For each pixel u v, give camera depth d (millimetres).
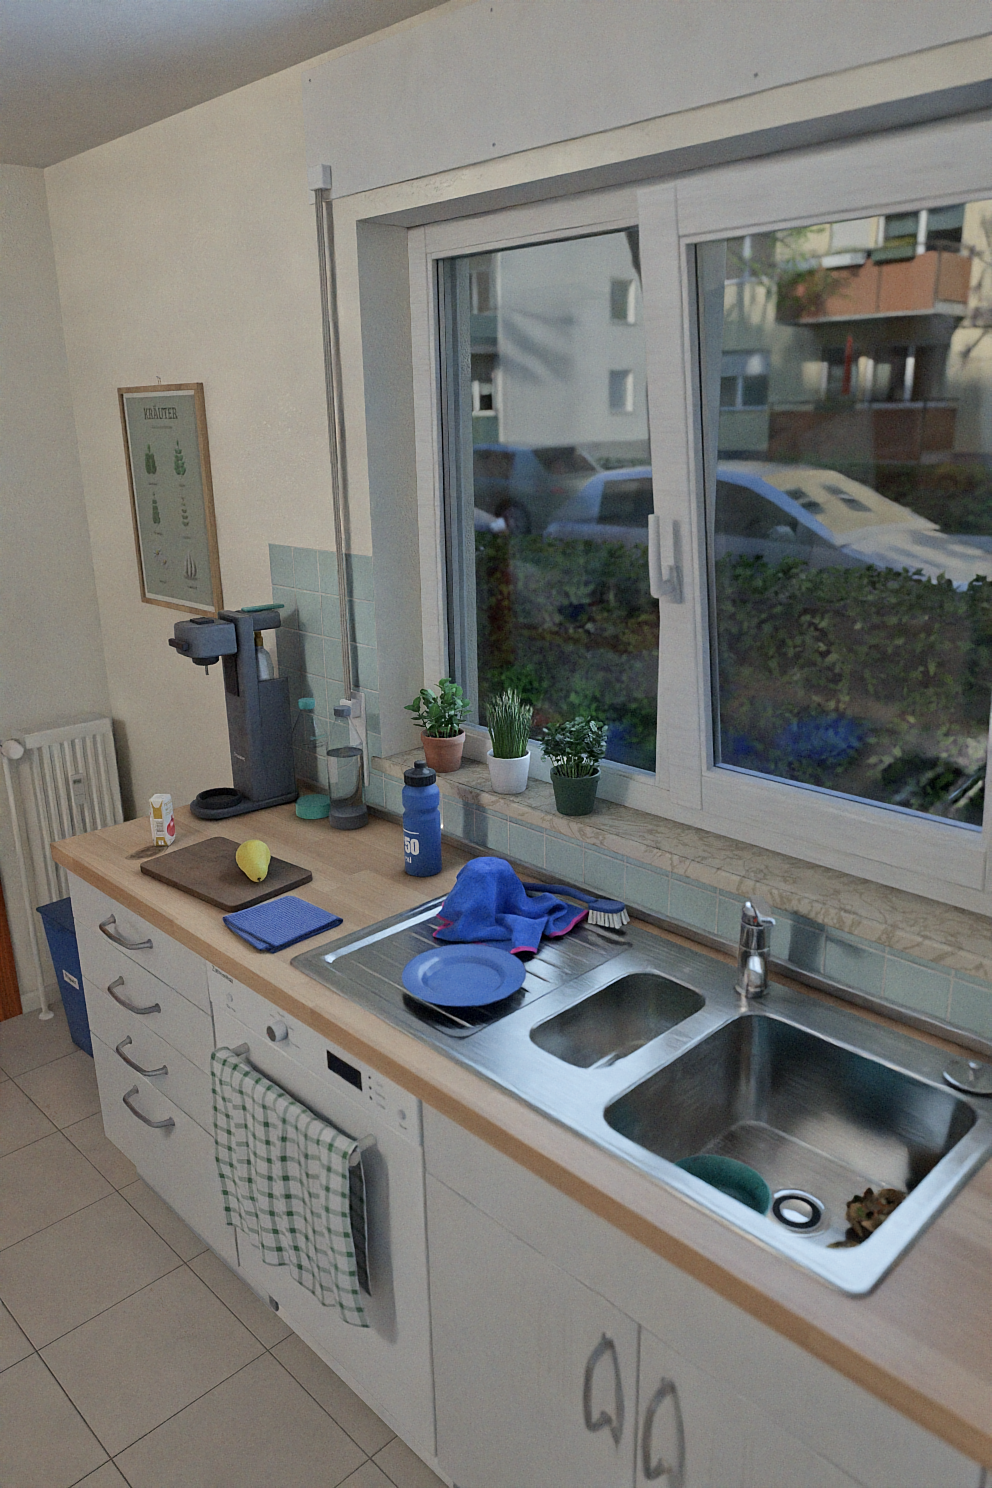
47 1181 2641
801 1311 1088
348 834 2353
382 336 2194
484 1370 1579
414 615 2403
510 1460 1582
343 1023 1619
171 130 2476
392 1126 1607
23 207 2939
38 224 2974
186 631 2332
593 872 2017
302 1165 1717
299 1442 1957
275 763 2507
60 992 3175
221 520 2690
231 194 2365
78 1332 2202
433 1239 1601
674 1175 1281
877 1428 1074
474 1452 1651
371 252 2135
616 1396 1367
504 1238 1468
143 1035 2254
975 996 1523
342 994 1696
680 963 1772
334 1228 1661
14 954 3346
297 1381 2081
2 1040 3248
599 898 1994
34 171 2941
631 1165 1298
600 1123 1377
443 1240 1582
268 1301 2251
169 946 2058
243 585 2683
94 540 3232
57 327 3064
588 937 1879
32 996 3403
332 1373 2097
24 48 2001
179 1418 2008
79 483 3196
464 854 2235
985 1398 989
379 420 2230
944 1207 1222
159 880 2130
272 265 2315
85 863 2223
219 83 2230
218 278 2471
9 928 3318
